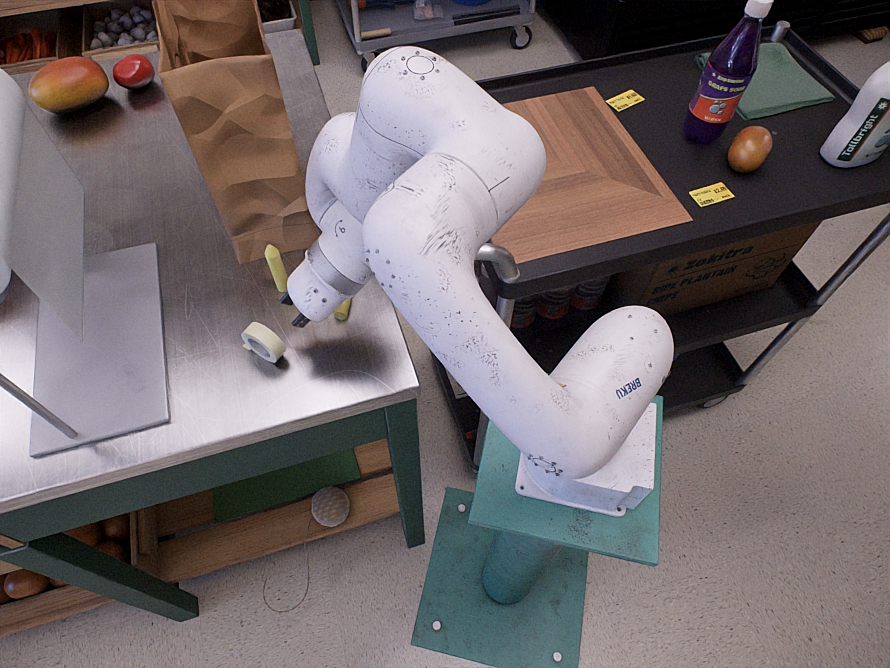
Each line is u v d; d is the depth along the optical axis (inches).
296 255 33.74
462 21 95.23
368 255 16.35
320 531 51.53
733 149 36.30
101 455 27.14
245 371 29.59
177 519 52.01
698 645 52.51
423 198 15.59
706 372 60.88
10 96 22.87
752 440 63.19
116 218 35.21
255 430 27.89
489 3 99.49
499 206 16.82
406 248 15.37
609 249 33.63
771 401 65.74
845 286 74.64
